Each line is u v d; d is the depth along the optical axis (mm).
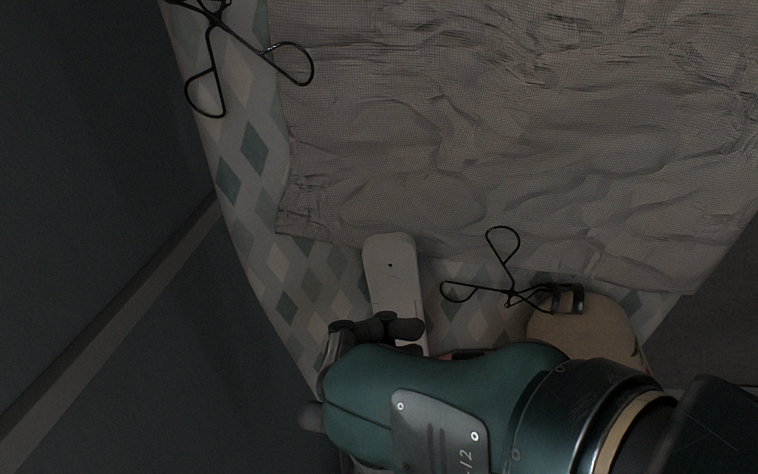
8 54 312
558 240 317
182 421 518
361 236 316
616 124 274
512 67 257
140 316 409
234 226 317
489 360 162
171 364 491
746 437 107
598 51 253
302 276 339
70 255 352
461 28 247
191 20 249
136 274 428
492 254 324
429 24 246
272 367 855
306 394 1155
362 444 185
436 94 264
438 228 313
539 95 265
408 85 262
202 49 256
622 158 285
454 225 312
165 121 488
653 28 248
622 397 129
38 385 319
